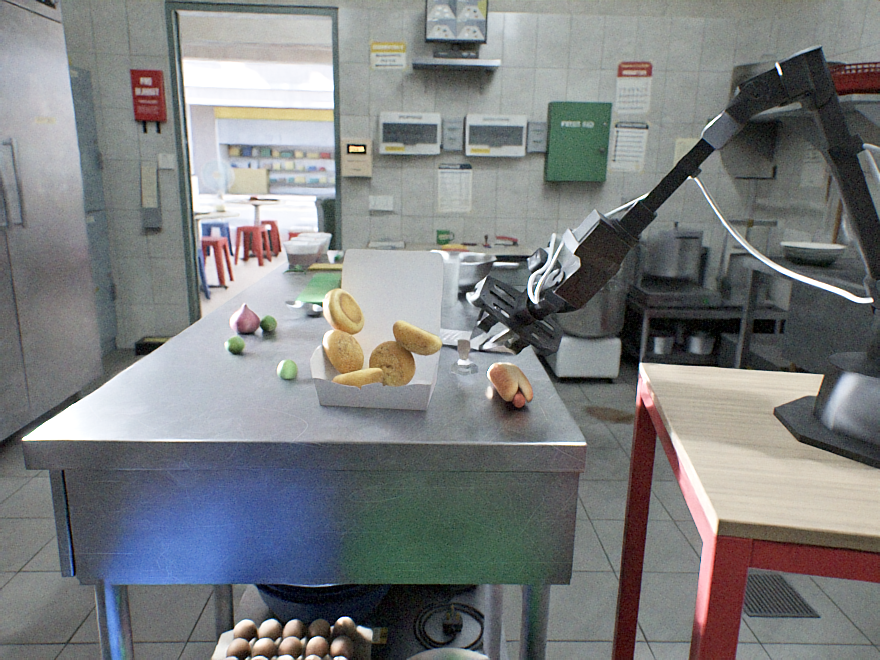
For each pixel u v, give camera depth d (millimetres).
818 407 774
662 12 3852
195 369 1041
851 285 2101
